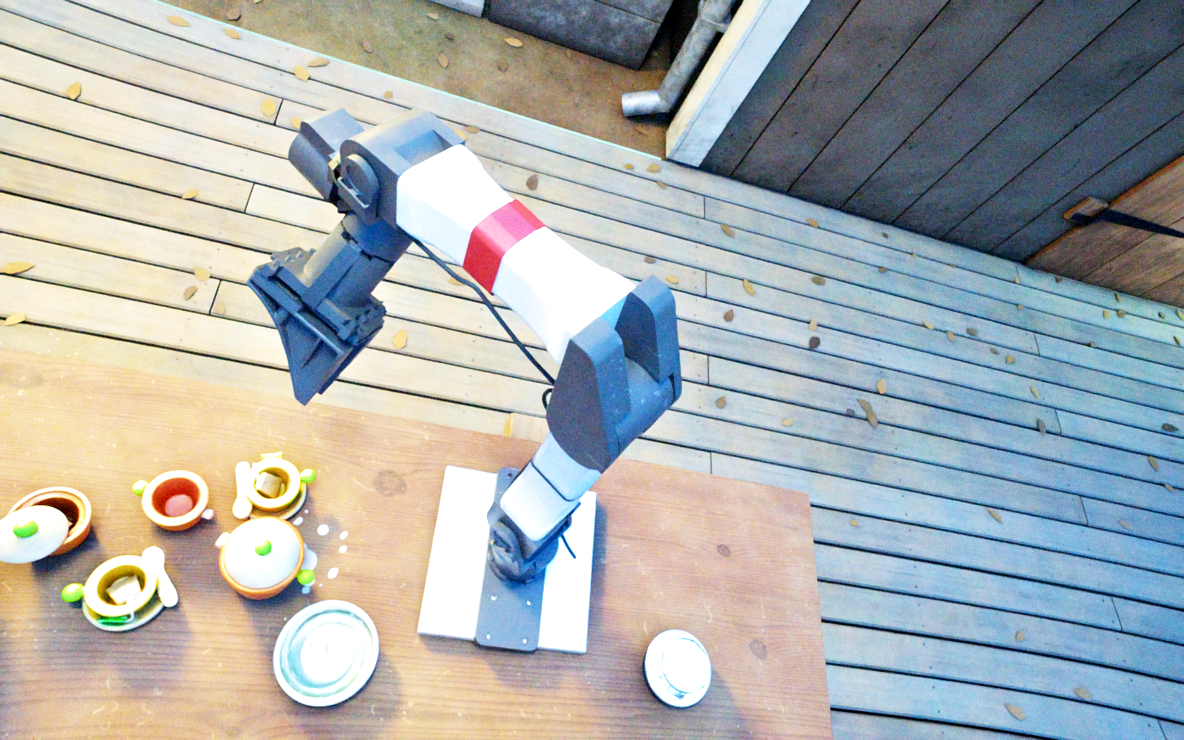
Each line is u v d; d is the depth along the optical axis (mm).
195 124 1947
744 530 1050
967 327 2583
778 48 2105
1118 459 2530
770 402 2163
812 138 2371
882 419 2273
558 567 926
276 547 766
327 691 790
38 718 727
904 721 1863
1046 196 2548
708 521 1037
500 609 872
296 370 711
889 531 2099
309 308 733
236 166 1932
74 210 1750
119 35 1991
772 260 2425
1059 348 2691
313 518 871
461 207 572
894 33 2055
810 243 2514
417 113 617
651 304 553
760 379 2187
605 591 946
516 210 576
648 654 906
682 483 1050
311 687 788
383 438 939
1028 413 2491
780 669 977
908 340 2461
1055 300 2804
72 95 1870
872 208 2625
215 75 2034
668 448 1982
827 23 2036
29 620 753
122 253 1739
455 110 2257
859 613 1953
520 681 867
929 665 1955
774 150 2418
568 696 877
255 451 883
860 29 2048
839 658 1880
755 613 1000
